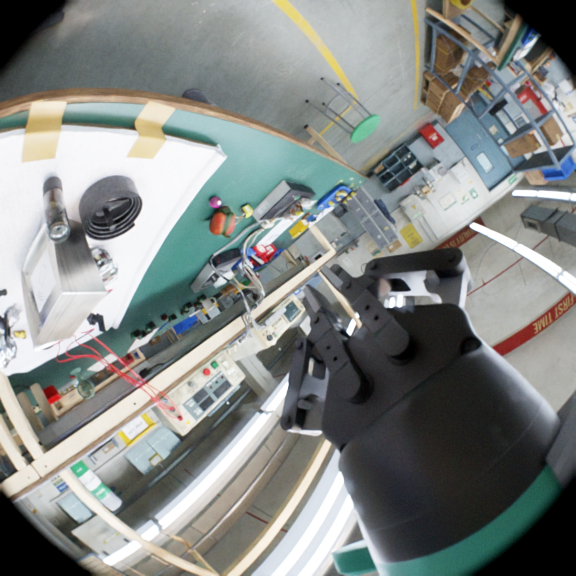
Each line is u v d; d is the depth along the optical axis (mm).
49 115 82
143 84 537
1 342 142
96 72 319
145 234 394
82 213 195
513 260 2636
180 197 380
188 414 631
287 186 696
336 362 95
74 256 187
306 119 1567
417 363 69
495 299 2485
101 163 184
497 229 3650
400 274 101
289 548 303
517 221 3218
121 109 161
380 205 4822
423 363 67
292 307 1258
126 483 2474
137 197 248
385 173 4580
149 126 216
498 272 2872
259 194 693
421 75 1479
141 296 730
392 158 4554
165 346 5301
